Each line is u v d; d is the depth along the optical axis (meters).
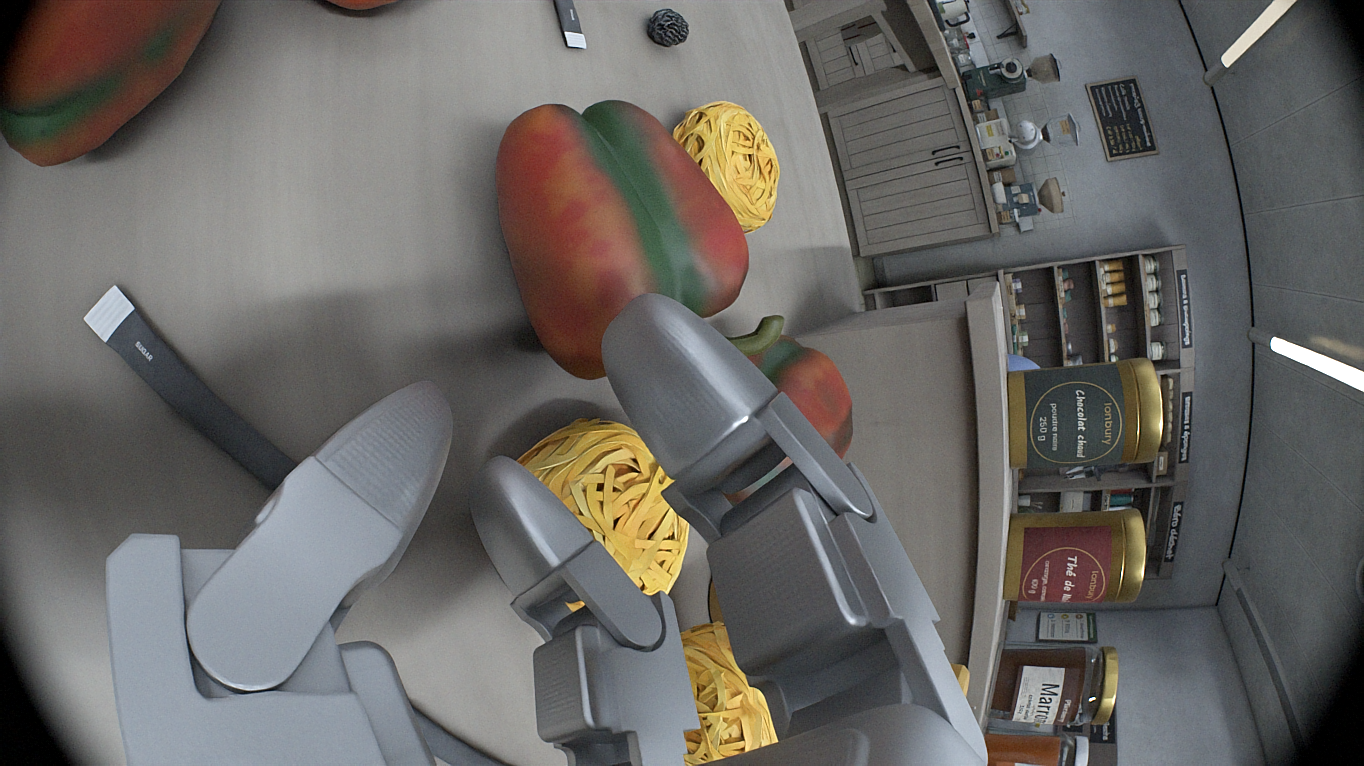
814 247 0.376
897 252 2.641
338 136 0.114
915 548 0.278
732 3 0.327
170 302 0.076
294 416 0.103
